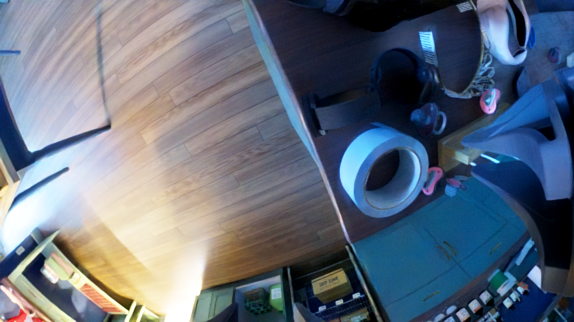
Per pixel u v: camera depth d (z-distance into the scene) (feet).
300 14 0.554
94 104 2.902
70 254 4.402
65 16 1.900
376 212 0.735
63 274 3.459
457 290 2.513
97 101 2.896
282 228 4.705
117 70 2.768
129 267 4.815
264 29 0.564
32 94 2.285
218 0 2.636
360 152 0.673
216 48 2.993
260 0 0.519
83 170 3.387
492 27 0.521
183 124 3.437
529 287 2.246
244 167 3.952
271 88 3.416
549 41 0.616
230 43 2.995
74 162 3.259
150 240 4.432
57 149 1.783
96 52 2.497
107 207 3.875
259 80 3.331
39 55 1.998
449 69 0.679
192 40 2.860
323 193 4.442
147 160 3.593
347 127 0.735
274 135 3.772
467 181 4.546
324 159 0.776
